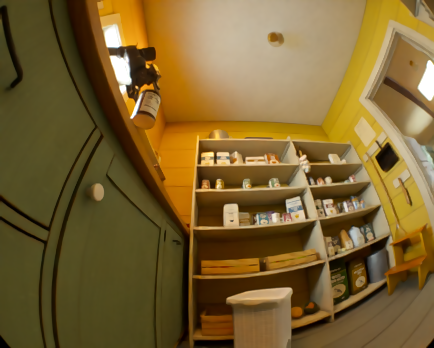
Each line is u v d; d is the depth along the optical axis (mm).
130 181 399
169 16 1205
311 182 1408
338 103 1933
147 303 384
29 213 101
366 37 1003
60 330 64
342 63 1526
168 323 510
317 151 1843
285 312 534
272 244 1374
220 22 1306
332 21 1096
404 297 309
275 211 1580
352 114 1671
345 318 581
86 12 115
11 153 78
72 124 191
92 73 207
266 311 521
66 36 121
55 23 86
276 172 1589
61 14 87
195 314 878
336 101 1972
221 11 1200
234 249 1356
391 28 563
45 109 128
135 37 1110
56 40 105
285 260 1020
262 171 1566
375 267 871
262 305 544
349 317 564
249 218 1391
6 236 55
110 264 265
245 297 661
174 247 828
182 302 834
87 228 214
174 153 2037
